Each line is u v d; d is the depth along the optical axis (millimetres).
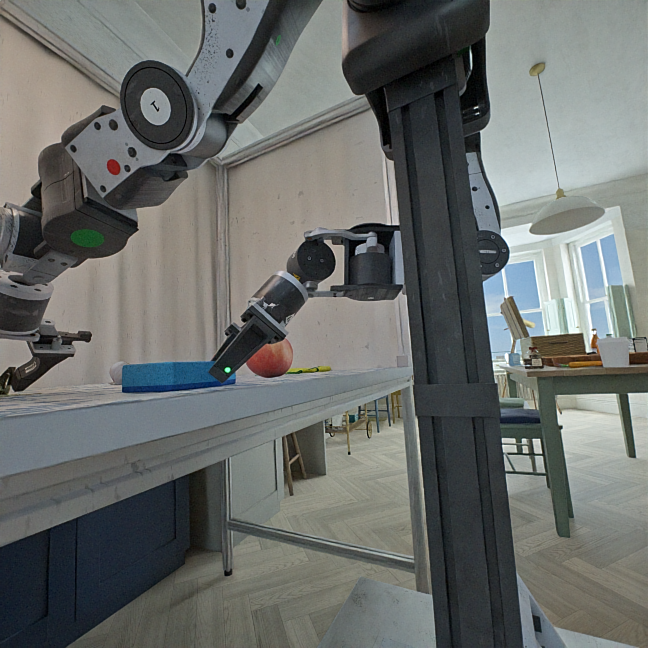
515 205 4223
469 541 230
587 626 904
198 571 1283
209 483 1477
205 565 1322
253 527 1207
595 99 2514
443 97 278
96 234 288
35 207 331
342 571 1239
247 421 297
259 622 1003
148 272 1134
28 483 150
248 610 1057
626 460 2263
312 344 1217
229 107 242
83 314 918
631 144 3092
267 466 1708
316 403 423
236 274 1437
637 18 1885
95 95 1018
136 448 200
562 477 1389
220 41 214
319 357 1202
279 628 975
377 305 1124
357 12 272
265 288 376
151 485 206
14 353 769
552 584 1088
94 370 935
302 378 442
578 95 2469
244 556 1376
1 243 285
